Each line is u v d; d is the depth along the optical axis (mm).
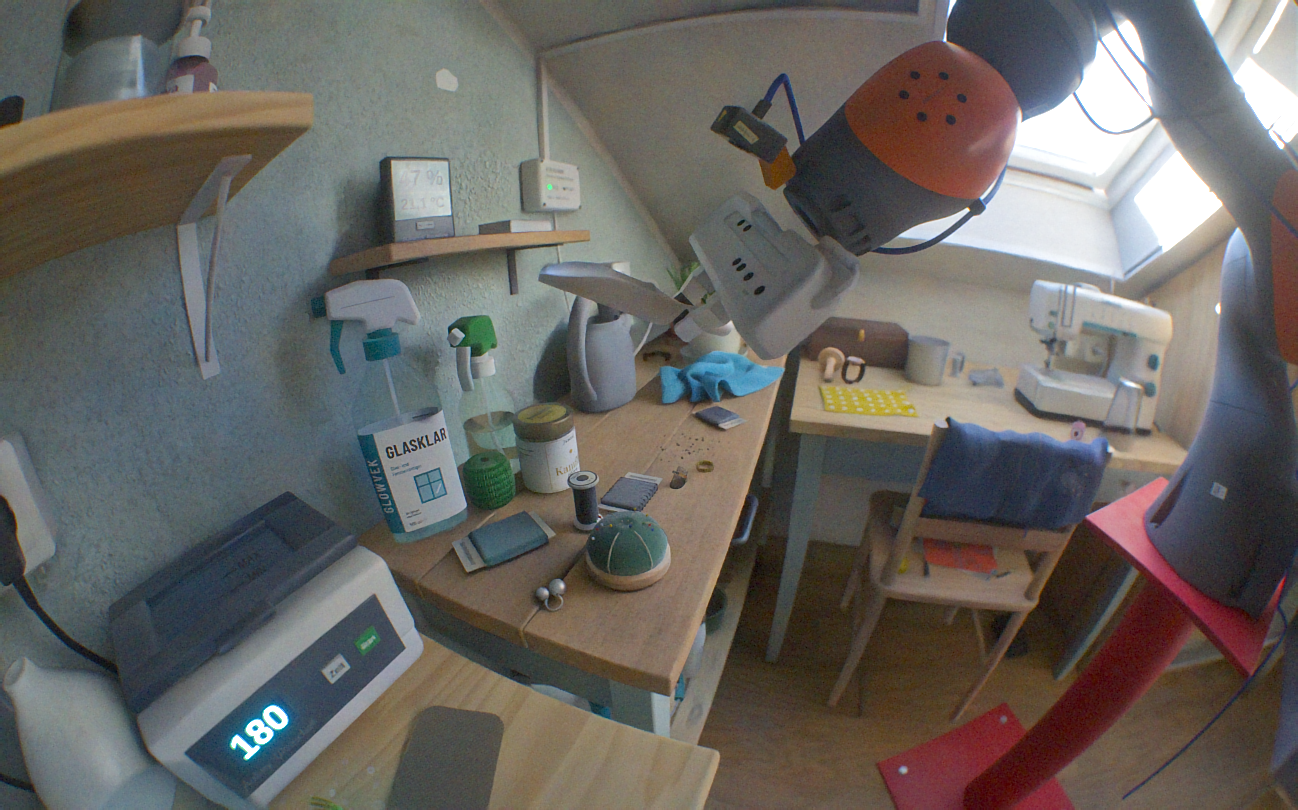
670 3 419
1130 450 512
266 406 287
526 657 358
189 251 192
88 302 118
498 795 169
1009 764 450
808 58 475
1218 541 168
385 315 317
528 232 452
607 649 274
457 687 237
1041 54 161
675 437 587
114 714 66
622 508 428
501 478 427
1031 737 430
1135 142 448
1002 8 157
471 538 376
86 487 125
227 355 246
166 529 193
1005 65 196
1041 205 772
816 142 257
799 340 262
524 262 619
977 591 654
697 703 716
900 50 402
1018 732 629
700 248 364
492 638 369
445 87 397
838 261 250
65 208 55
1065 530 518
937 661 934
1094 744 484
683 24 447
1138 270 582
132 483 166
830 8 368
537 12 444
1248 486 137
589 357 643
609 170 819
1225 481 172
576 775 185
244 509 267
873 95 223
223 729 106
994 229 825
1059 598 944
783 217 953
